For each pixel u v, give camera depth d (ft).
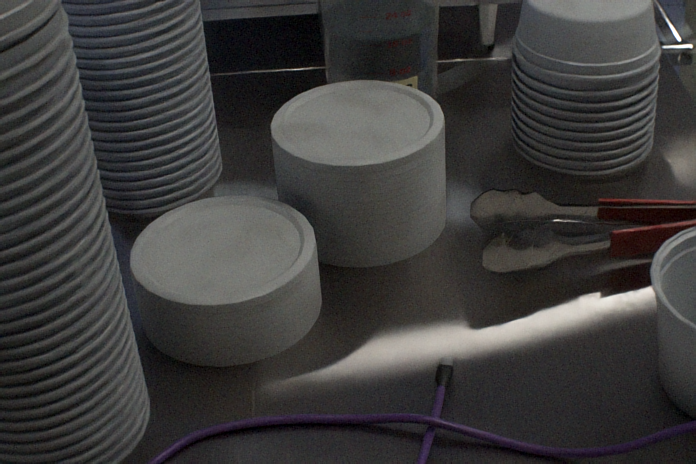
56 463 1.985
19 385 1.875
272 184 2.845
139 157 2.693
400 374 2.228
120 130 2.648
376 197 2.429
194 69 2.686
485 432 2.046
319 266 2.544
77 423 1.959
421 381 2.207
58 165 1.727
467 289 2.439
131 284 2.532
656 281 2.025
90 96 2.612
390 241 2.502
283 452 2.070
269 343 2.278
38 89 1.658
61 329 1.861
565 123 2.724
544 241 2.409
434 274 2.492
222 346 2.250
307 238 2.353
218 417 2.158
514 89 2.871
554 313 2.351
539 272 2.472
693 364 1.973
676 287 2.163
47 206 1.734
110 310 1.946
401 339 2.316
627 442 2.026
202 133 2.780
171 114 2.657
